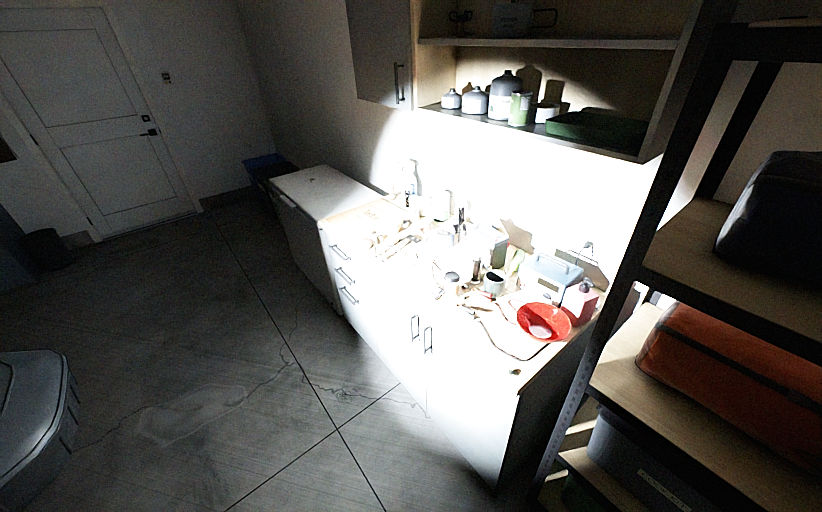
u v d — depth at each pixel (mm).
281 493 1537
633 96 973
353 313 2108
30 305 2694
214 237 3489
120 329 2437
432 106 1411
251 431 1781
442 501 1490
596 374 951
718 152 883
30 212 3090
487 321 1197
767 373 721
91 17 2828
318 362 2134
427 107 1397
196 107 3545
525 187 1421
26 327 2488
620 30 938
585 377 926
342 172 2875
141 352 2253
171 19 3141
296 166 3721
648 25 886
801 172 569
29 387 1101
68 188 3184
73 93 2953
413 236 1671
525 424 1229
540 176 1343
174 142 3552
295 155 3715
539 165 1328
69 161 3118
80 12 2780
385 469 1605
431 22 1277
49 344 2341
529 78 1203
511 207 1525
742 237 621
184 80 3389
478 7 1255
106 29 2910
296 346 2249
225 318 2493
